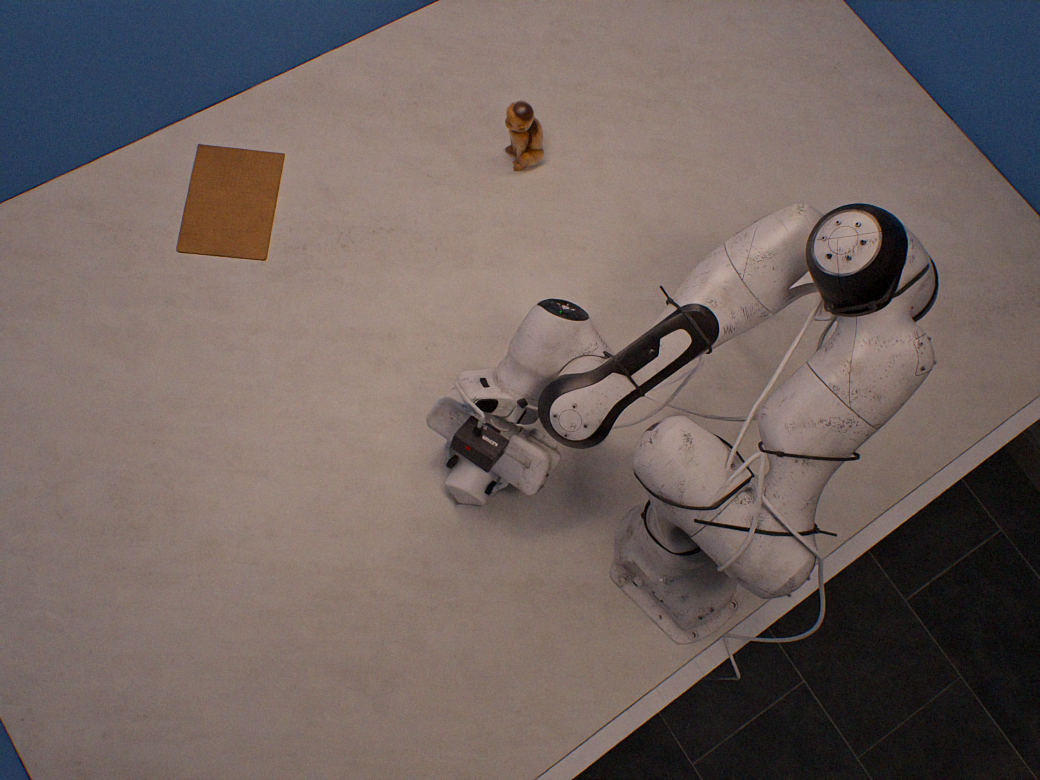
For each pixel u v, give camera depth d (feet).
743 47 5.547
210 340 4.586
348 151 5.027
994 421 4.885
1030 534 7.189
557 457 4.074
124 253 4.693
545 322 3.747
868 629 6.807
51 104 4.372
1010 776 6.563
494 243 4.932
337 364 4.613
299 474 4.408
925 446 4.796
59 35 4.074
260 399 4.512
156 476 4.336
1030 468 7.253
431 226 4.927
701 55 5.495
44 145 4.562
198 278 4.690
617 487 4.550
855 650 6.745
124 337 4.546
